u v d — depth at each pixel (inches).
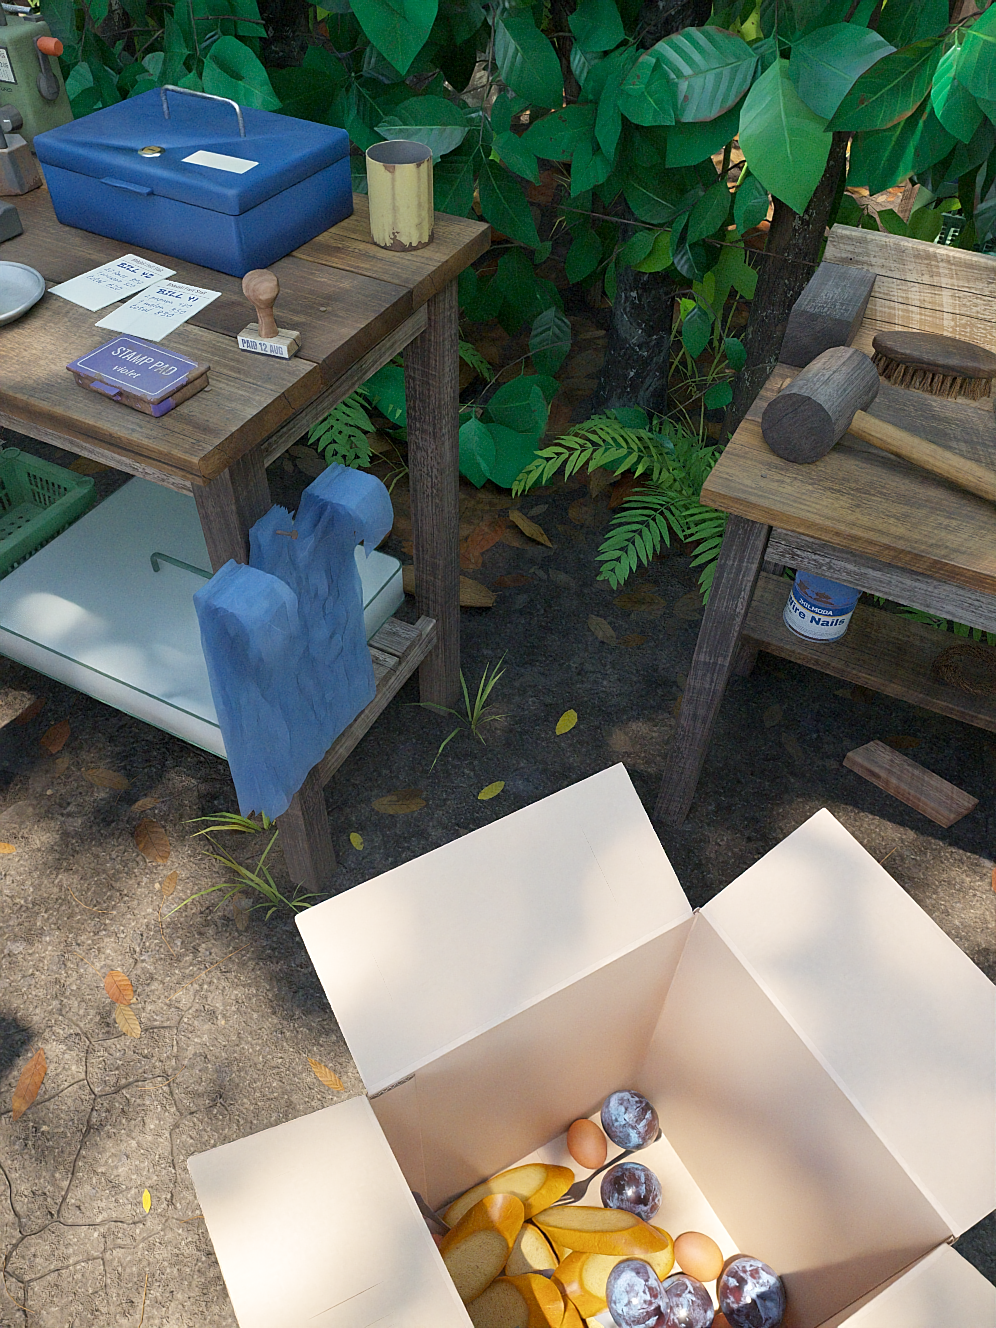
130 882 54.32
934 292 46.21
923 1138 28.41
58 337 34.53
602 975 33.48
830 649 54.48
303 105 70.54
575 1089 41.51
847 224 75.71
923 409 43.76
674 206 66.10
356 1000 30.54
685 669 66.01
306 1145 27.64
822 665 54.10
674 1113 43.26
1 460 60.16
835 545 38.55
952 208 72.29
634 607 69.91
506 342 95.10
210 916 52.98
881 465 40.78
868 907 31.52
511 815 33.40
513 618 69.11
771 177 56.44
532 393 75.64
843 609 52.99
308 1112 46.14
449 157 60.29
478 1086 34.65
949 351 43.55
